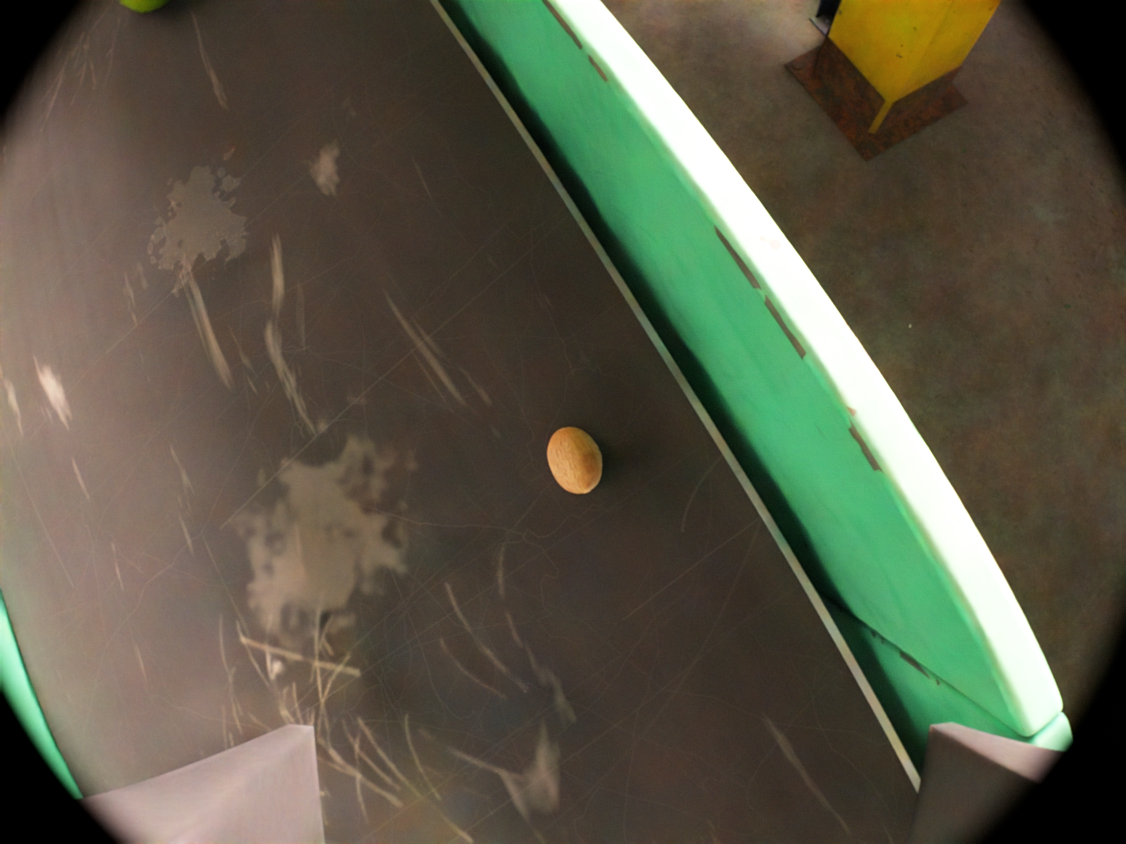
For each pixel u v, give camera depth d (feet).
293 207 0.850
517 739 0.676
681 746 0.638
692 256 0.483
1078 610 2.661
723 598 0.653
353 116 0.853
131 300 0.895
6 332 0.965
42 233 0.979
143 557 0.821
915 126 3.199
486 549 0.717
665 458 0.689
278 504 0.784
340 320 0.804
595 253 0.743
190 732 0.766
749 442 0.708
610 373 0.717
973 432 2.926
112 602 0.823
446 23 0.866
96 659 0.817
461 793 0.679
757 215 0.380
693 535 0.670
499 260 0.768
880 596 0.493
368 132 0.842
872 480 0.364
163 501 0.826
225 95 0.919
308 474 0.781
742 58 3.487
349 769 0.711
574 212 0.776
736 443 0.805
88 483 0.864
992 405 2.922
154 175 0.927
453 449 0.744
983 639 0.317
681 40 3.588
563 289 0.745
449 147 0.809
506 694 0.686
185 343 0.857
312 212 0.841
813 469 0.491
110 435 0.866
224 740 0.753
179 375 0.851
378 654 0.725
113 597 0.824
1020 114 3.080
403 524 0.743
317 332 0.809
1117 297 2.826
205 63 0.944
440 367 0.764
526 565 0.704
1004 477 2.858
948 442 2.947
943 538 0.329
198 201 0.894
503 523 0.717
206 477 0.815
